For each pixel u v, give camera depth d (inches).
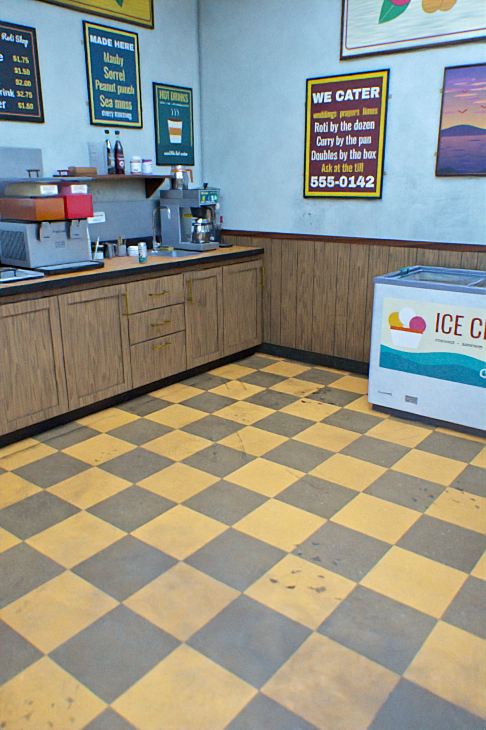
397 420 144.09
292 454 126.59
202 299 170.12
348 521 101.73
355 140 161.39
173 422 143.60
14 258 141.05
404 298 136.55
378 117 155.96
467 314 128.42
